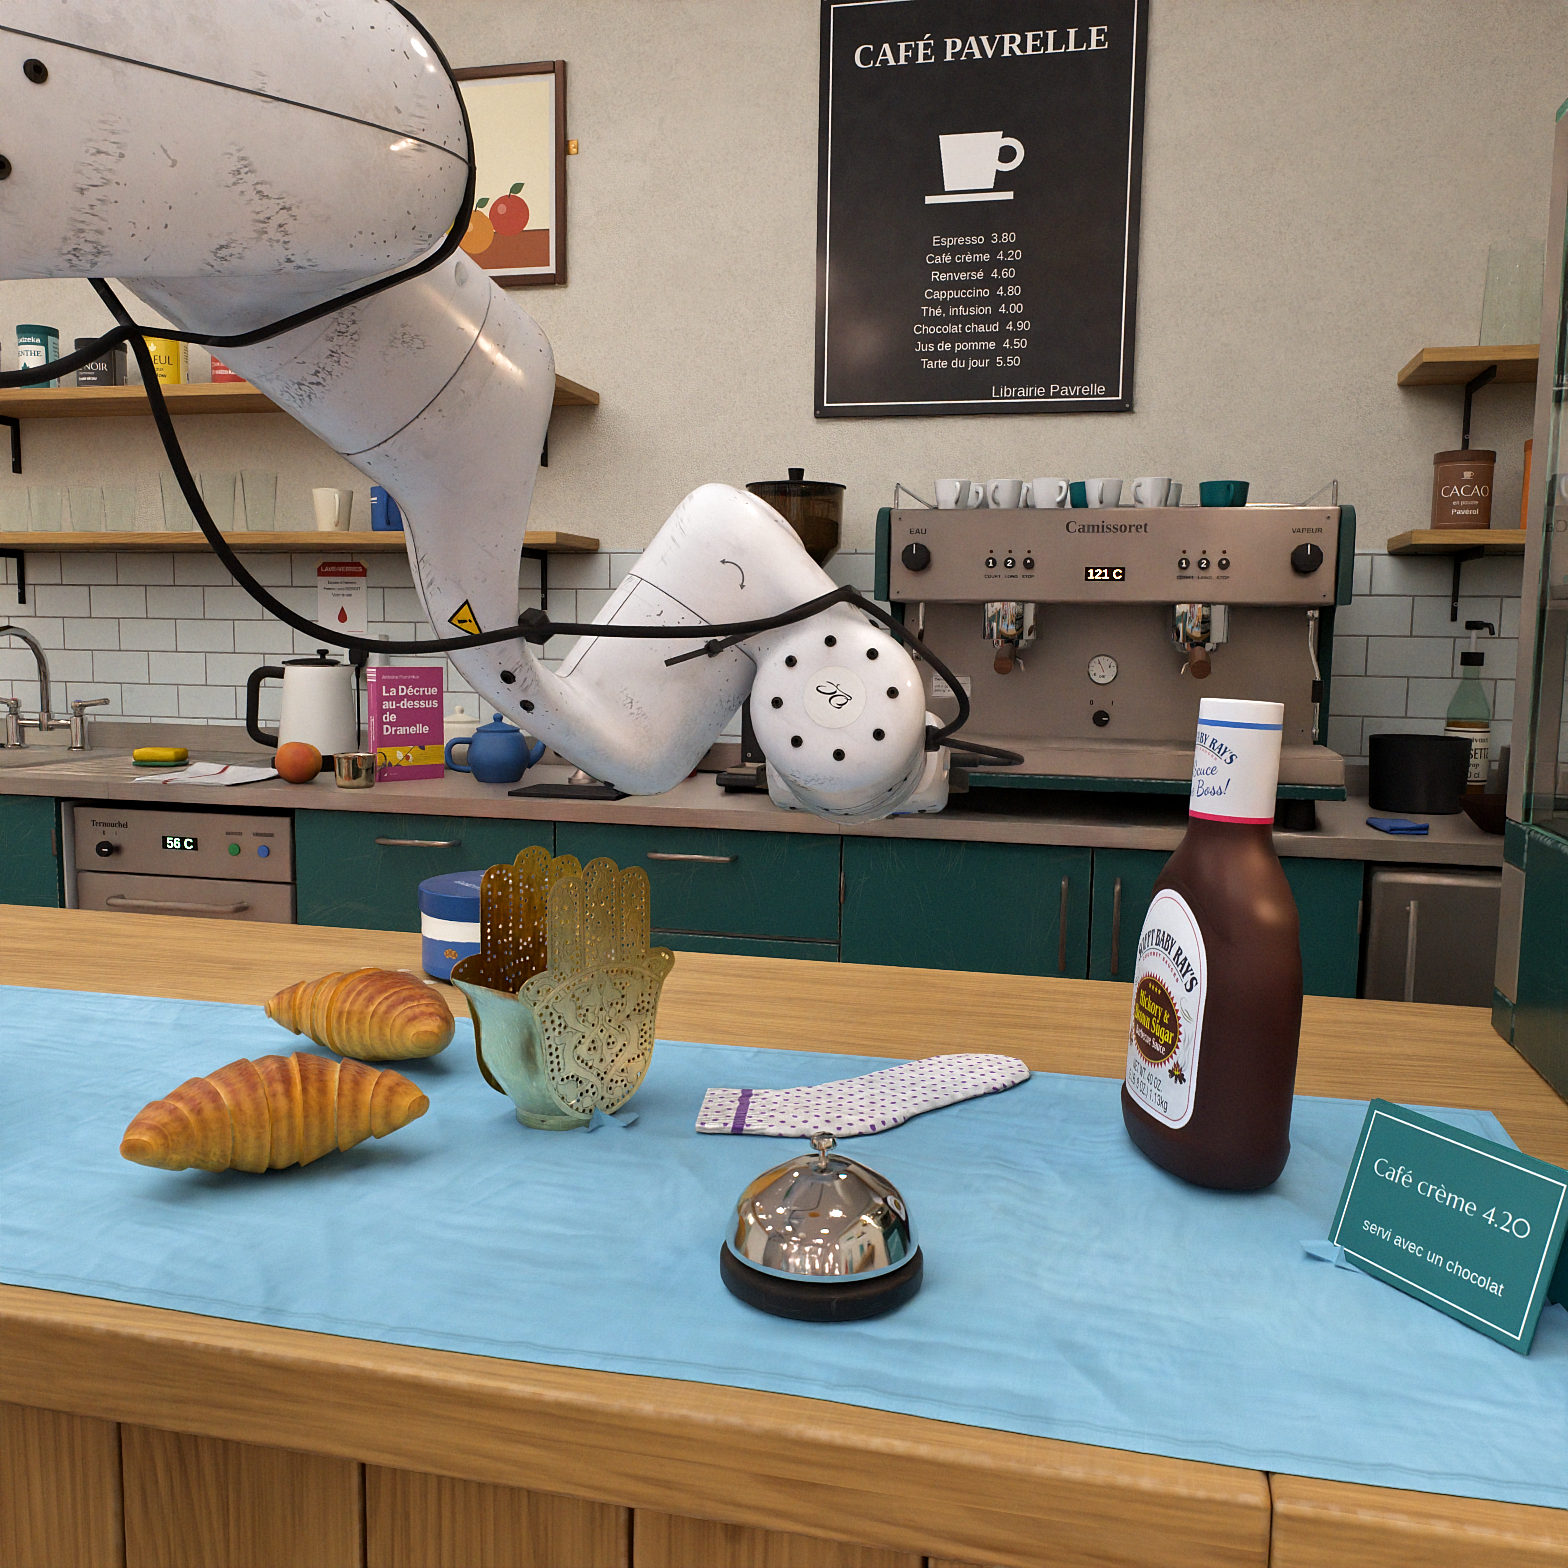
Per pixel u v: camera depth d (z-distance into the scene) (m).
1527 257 2.502
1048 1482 0.460
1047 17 2.633
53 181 0.325
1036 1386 0.508
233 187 0.356
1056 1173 0.710
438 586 0.535
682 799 2.435
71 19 0.323
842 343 2.784
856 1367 0.519
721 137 2.811
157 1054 0.883
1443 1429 0.484
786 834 2.306
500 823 2.423
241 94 0.352
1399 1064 0.904
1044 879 2.216
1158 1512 0.453
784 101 2.775
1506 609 2.562
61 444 3.235
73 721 3.138
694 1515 0.492
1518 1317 0.538
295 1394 0.525
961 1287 0.584
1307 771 2.124
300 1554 0.581
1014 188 2.678
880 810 0.684
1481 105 2.494
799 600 0.591
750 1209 0.570
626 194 2.868
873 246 2.751
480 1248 0.614
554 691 0.559
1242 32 2.571
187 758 3.080
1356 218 2.559
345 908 2.510
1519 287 2.510
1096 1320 0.558
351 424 0.482
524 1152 0.727
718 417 2.872
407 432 0.485
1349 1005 1.049
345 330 0.455
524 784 2.632
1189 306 2.641
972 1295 0.577
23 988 1.036
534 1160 0.716
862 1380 0.510
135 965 1.114
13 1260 0.595
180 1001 1.007
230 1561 0.590
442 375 0.477
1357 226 2.560
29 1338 0.551
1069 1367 0.521
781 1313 0.549
